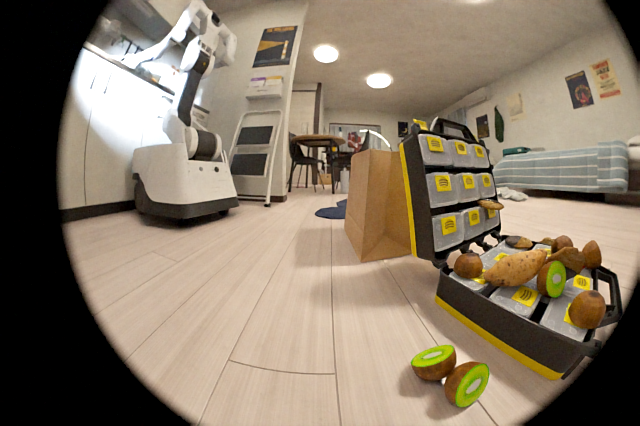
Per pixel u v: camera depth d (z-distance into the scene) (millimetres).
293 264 391
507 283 151
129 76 278
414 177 336
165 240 317
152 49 393
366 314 229
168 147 442
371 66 2933
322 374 108
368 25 1851
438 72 2891
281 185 1304
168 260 235
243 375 76
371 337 176
